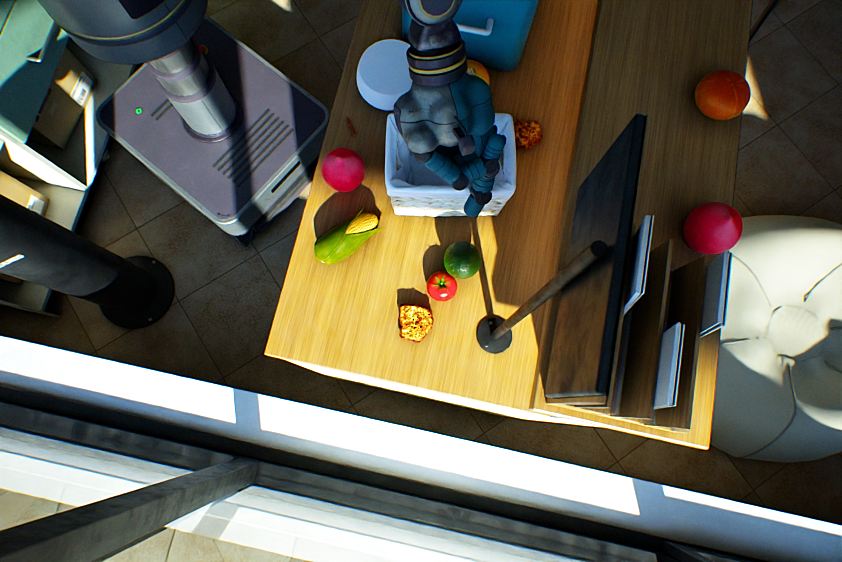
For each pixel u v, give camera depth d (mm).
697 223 878
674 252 948
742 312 1795
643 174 978
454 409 1909
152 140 1805
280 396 1909
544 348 908
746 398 1746
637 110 1006
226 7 2244
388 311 1069
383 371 1044
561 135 1157
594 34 1046
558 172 1138
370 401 1910
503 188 974
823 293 1799
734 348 1791
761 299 1793
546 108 1170
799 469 1885
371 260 1091
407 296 1076
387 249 1096
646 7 1054
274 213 1943
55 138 1920
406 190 972
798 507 1858
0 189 1710
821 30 2266
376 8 1216
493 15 1027
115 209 2048
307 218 1107
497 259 1095
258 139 1810
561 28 1213
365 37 1200
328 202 1116
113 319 1940
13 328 1945
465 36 1100
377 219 1072
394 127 999
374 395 1915
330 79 2180
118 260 1715
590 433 1899
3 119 1515
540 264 1094
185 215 2047
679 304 836
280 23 2232
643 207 965
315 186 1123
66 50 1856
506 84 1181
